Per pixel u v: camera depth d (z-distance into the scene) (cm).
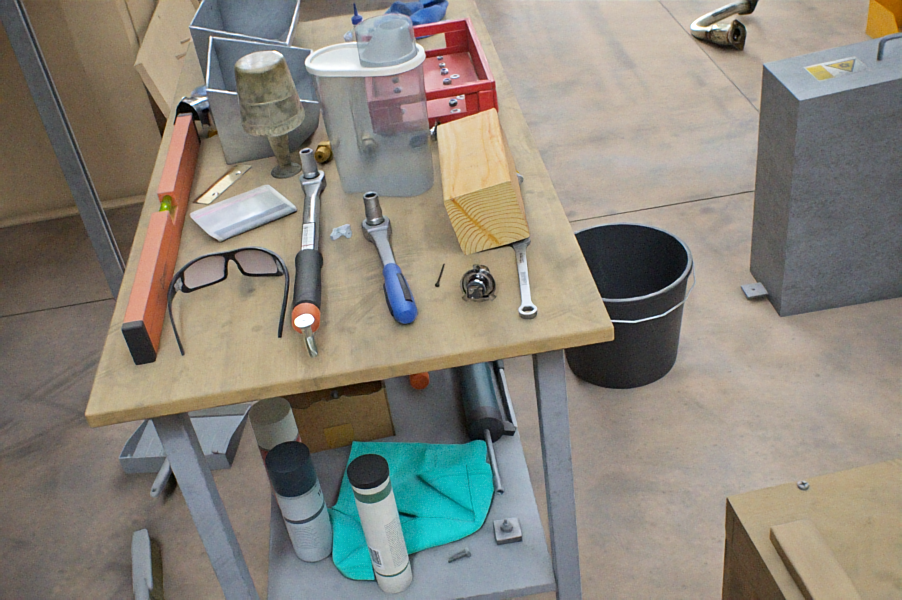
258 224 138.9
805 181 212.5
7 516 214.3
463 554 150.0
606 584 179.3
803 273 227.0
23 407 244.9
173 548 200.4
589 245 228.5
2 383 254.3
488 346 111.0
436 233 132.0
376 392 168.3
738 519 86.9
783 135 212.7
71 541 205.8
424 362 111.1
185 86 187.0
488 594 144.7
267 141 155.8
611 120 328.6
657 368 218.7
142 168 322.8
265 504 206.9
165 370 115.4
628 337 209.9
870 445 197.8
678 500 192.9
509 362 233.9
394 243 131.3
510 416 171.7
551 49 384.5
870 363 217.0
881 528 83.7
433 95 153.1
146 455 223.8
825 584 78.2
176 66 314.7
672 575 178.9
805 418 206.2
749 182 285.1
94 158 319.0
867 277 229.6
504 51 389.2
